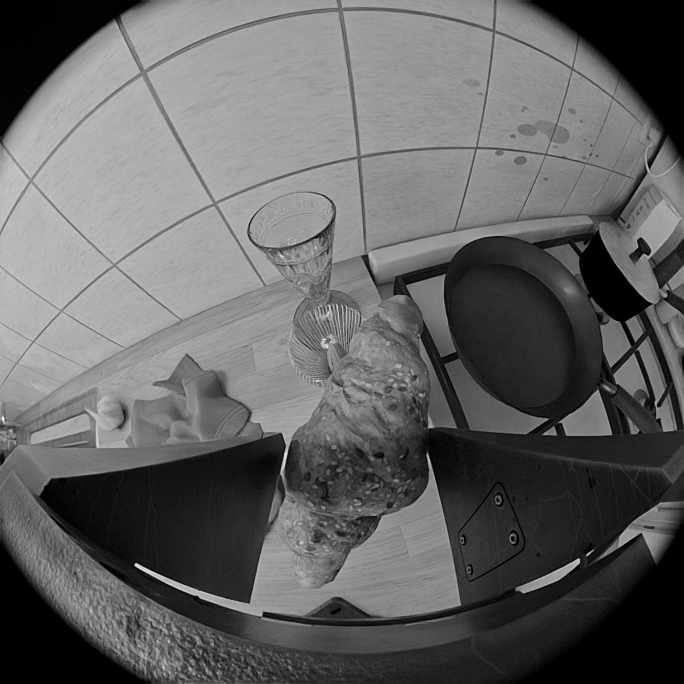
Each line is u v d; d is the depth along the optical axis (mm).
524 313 259
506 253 279
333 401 96
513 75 98
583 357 209
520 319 257
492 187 252
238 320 316
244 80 101
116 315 262
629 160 148
